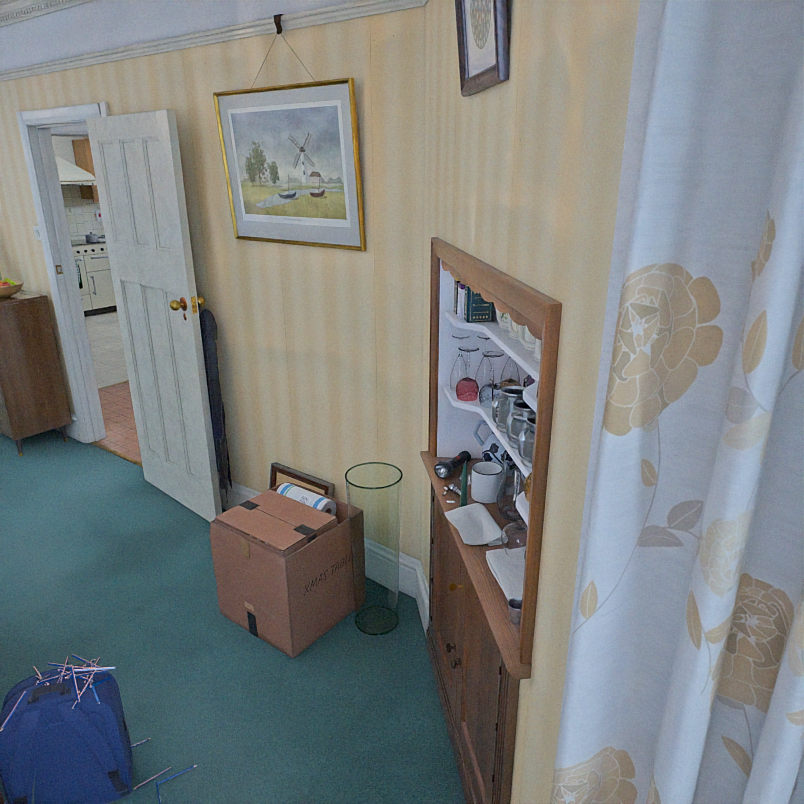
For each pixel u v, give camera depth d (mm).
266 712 2247
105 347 6804
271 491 2773
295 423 3028
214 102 2651
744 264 621
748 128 594
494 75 1282
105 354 6549
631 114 700
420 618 2709
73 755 1820
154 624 2681
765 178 591
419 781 1992
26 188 3955
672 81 548
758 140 591
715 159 612
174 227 2882
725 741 771
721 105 596
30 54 3501
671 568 754
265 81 2536
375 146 2309
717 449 673
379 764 2049
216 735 2157
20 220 4124
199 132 2855
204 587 2915
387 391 2614
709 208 627
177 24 2744
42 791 1824
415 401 2538
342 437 2857
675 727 698
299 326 2821
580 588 737
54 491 3786
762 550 686
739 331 634
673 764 709
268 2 2415
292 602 2408
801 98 489
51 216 3937
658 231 595
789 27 554
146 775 2016
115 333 7374
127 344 3564
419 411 2540
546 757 1260
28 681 1830
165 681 2384
